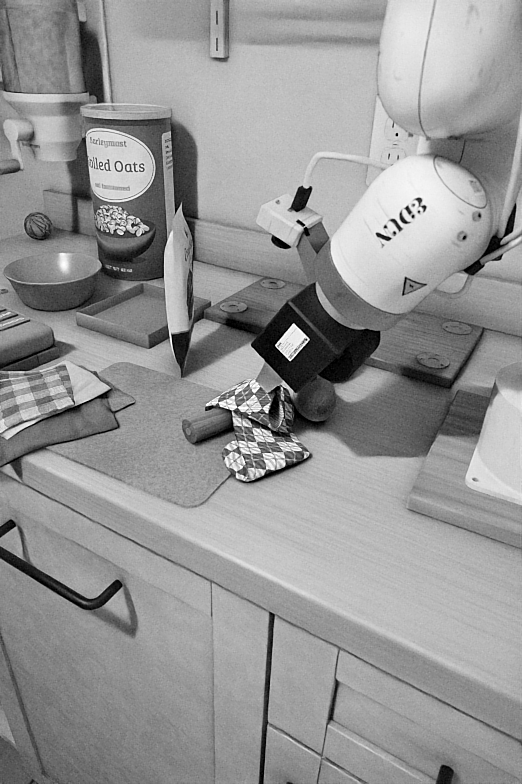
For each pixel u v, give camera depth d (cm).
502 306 76.7
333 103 78.2
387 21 31.1
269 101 82.6
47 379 60.2
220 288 89.3
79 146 104.5
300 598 40.1
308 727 48.6
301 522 45.7
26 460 51.7
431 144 39.7
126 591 56.0
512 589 40.7
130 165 82.0
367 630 37.9
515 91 31.7
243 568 42.0
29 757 97.7
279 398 52.5
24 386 59.0
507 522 44.2
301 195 40.9
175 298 60.3
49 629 70.2
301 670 45.5
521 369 49.9
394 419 59.0
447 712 38.8
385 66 31.5
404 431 57.2
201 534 44.2
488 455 48.5
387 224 34.6
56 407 54.6
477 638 37.2
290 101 81.1
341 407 60.7
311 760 50.6
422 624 37.9
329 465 52.1
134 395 60.8
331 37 74.7
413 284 36.1
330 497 48.4
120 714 70.3
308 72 78.1
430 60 29.5
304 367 42.2
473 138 37.6
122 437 54.3
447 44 28.9
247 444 52.0
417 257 34.5
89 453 52.0
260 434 53.9
